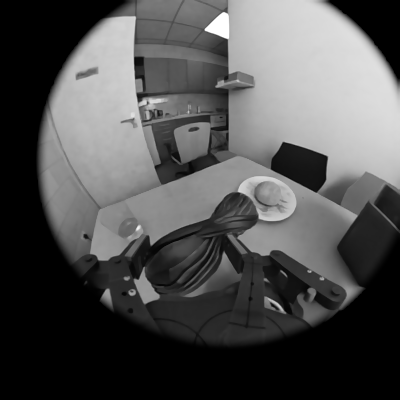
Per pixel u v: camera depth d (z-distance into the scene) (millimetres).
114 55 375
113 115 601
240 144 1306
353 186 385
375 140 287
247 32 624
